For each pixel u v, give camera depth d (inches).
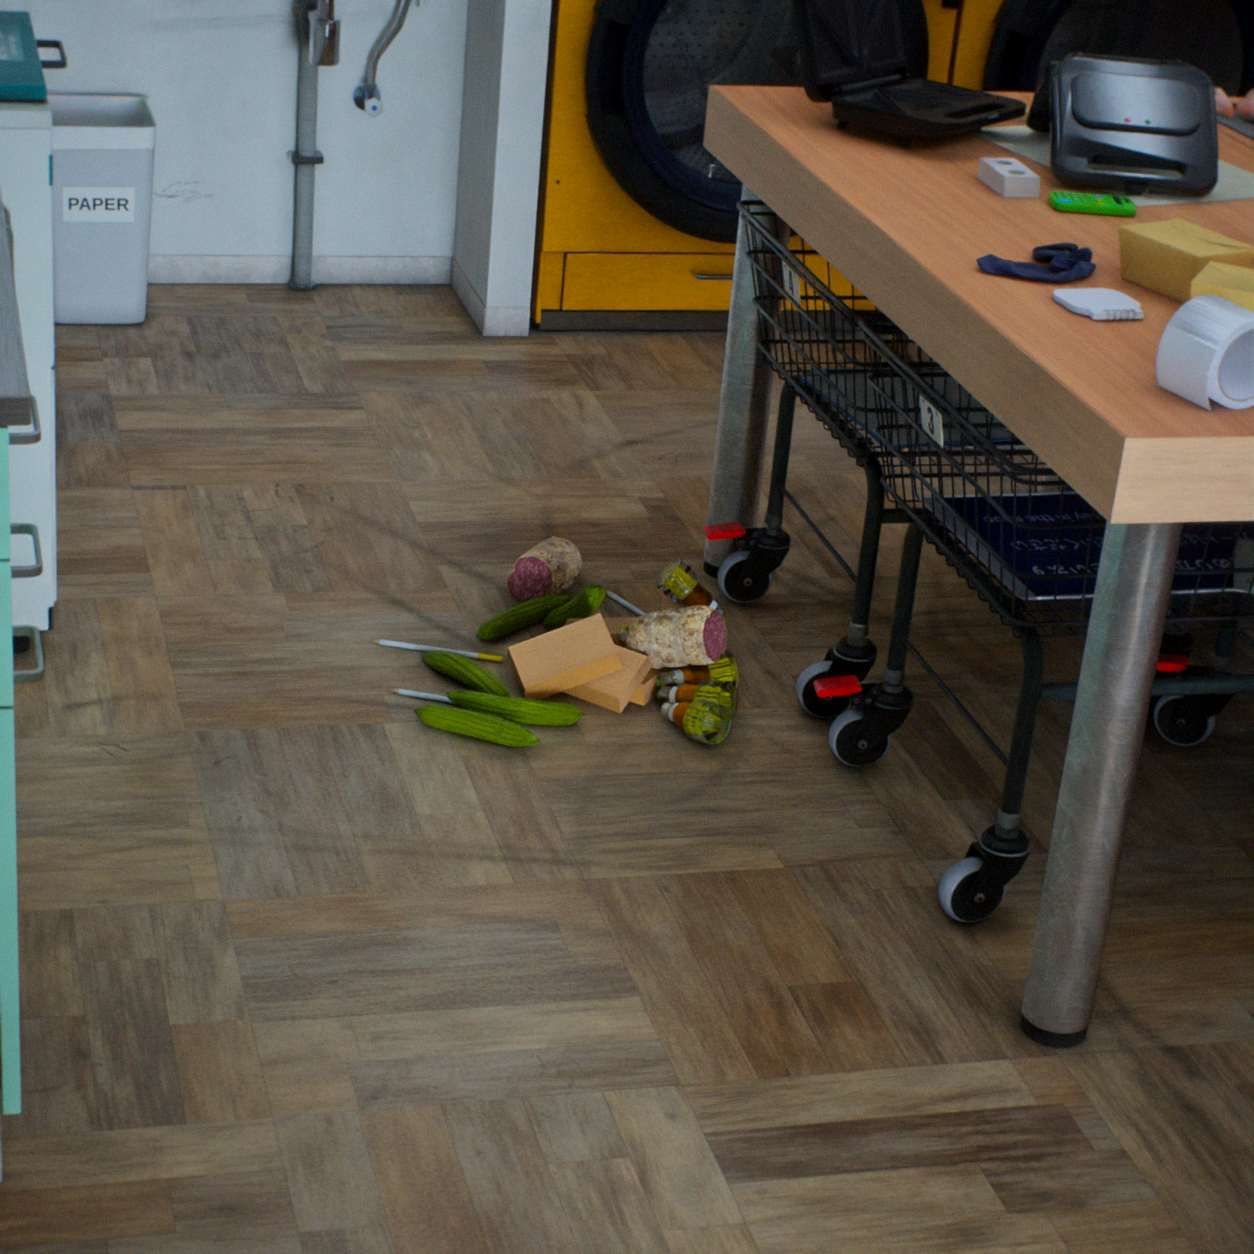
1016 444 145.28
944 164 142.00
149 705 142.49
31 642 148.53
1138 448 103.53
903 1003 120.85
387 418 186.94
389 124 210.82
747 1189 106.88
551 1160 107.61
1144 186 138.36
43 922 121.30
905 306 125.63
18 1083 101.67
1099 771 112.37
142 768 135.82
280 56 206.29
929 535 129.67
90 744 137.79
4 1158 104.80
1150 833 138.20
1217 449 104.46
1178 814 140.46
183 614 153.65
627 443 186.20
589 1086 112.69
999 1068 116.53
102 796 132.74
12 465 141.33
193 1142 106.78
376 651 151.12
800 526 174.27
